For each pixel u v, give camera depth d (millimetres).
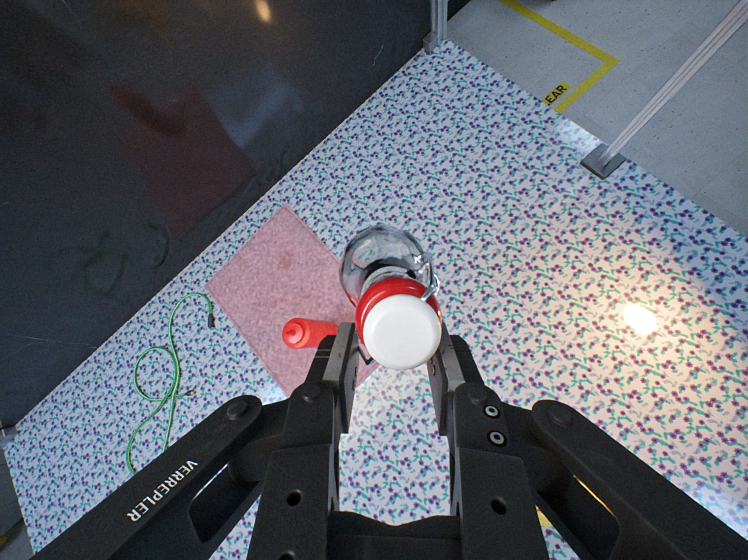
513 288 610
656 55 1470
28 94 389
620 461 61
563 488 72
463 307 624
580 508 70
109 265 648
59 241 545
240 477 77
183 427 706
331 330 621
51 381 786
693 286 543
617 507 55
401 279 100
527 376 571
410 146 730
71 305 659
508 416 79
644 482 57
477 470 55
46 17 353
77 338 737
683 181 1327
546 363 569
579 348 562
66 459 758
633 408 525
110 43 403
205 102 535
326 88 680
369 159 748
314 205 755
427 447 583
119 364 783
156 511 55
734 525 466
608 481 57
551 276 599
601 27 1563
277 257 742
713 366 513
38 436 792
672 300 546
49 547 50
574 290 585
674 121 1388
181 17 431
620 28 1540
